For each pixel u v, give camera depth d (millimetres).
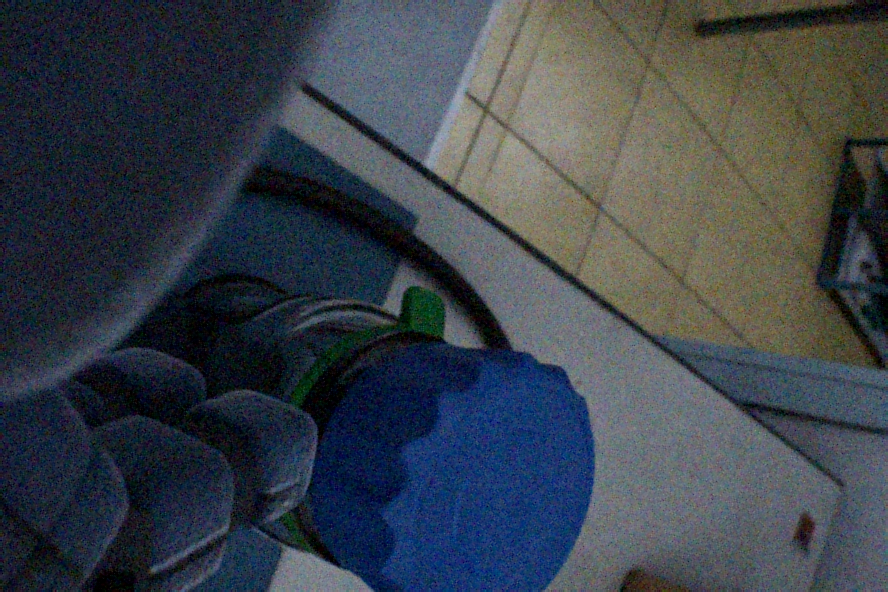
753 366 829
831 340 2838
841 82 2735
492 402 129
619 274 1865
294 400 147
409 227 297
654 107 1907
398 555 121
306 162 265
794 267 2535
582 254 1766
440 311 171
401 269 299
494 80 1543
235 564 260
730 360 852
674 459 442
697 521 470
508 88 1570
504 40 1551
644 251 1925
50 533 55
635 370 405
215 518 80
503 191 1586
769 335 2448
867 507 682
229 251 250
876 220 2635
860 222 2957
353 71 1327
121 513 63
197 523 76
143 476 72
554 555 147
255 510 93
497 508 133
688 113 2012
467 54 1491
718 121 2120
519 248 339
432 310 169
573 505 148
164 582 73
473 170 1528
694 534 470
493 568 134
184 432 88
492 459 130
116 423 82
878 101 3043
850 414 724
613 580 415
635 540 424
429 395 126
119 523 63
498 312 334
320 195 261
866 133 2951
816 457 743
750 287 2324
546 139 1656
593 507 394
